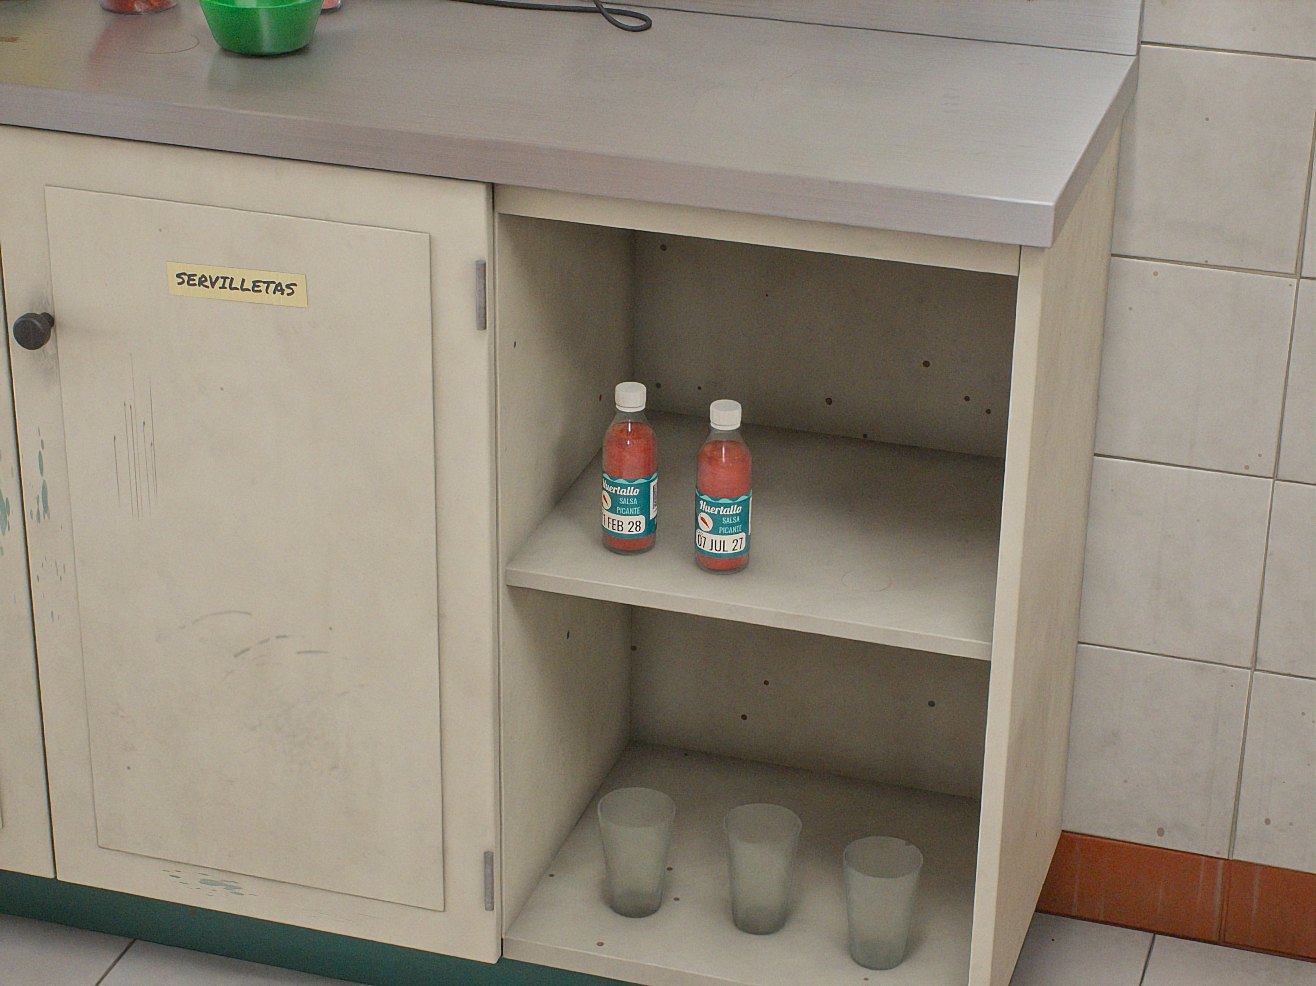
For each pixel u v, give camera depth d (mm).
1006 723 2472
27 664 2740
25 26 2624
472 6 2703
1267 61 2569
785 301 2797
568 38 2615
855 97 2470
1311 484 2721
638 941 2723
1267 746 2845
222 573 2626
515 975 2807
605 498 2583
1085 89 2498
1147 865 2941
